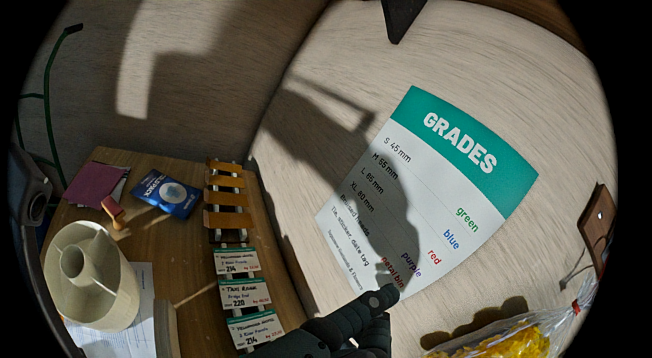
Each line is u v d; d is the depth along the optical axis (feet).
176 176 1.348
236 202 1.392
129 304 0.362
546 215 0.186
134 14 0.510
